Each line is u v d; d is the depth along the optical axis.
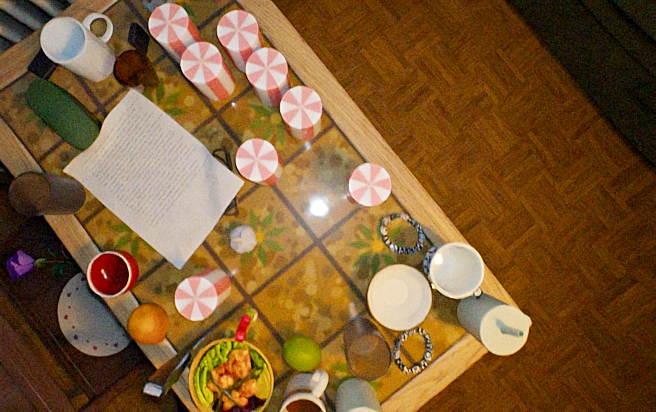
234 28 0.612
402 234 0.699
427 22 1.382
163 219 0.702
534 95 1.370
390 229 0.700
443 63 1.376
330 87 0.709
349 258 0.698
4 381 0.645
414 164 1.364
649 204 1.352
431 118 1.369
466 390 1.334
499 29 1.379
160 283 0.699
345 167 0.704
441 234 0.698
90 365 1.222
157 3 0.699
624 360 1.334
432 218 0.699
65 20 0.625
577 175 1.358
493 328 0.573
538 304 1.343
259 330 0.695
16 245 1.238
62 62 0.618
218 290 0.613
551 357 1.336
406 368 0.680
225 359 0.639
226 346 0.639
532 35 1.378
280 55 0.611
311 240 0.700
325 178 0.704
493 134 1.366
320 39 1.382
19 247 1.238
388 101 1.373
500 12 1.381
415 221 0.689
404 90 1.374
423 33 1.380
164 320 0.655
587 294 1.343
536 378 1.333
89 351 1.209
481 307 0.602
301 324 0.695
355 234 0.700
